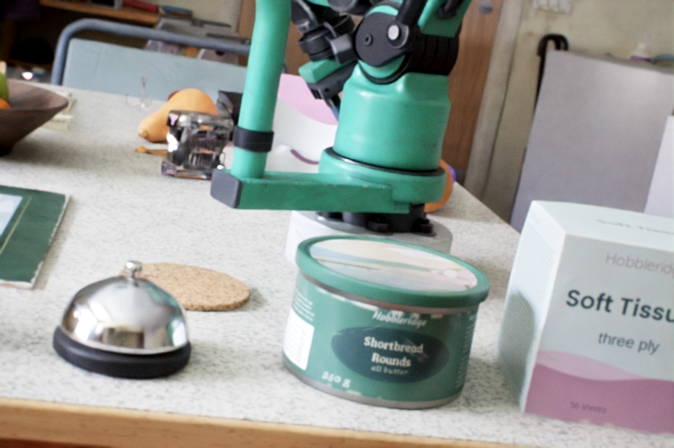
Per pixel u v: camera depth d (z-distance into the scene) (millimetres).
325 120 1444
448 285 723
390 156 953
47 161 1220
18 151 1243
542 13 4185
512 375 781
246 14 3998
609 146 3306
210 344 763
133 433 641
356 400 706
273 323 829
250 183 868
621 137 3285
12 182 1102
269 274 951
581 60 3325
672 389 739
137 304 685
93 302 684
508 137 4283
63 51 2159
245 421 654
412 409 714
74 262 887
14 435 629
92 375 676
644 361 734
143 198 1134
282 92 1479
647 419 743
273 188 882
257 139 867
